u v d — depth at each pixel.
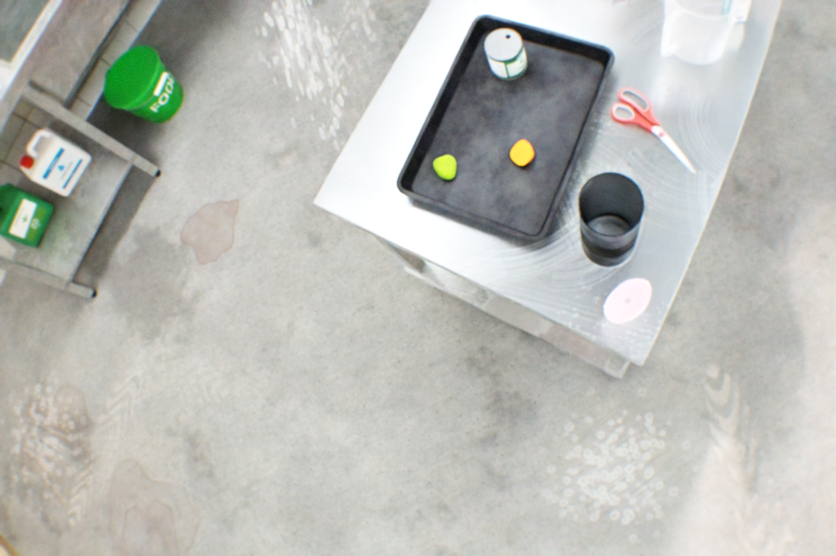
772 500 1.584
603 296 1.106
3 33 1.961
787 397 1.645
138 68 2.325
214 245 2.303
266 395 2.106
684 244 1.085
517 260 1.166
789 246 1.744
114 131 2.600
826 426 1.585
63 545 2.197
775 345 1.693
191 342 2.235
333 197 1.301
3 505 2.330
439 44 1.321
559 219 1.162
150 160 2.494
